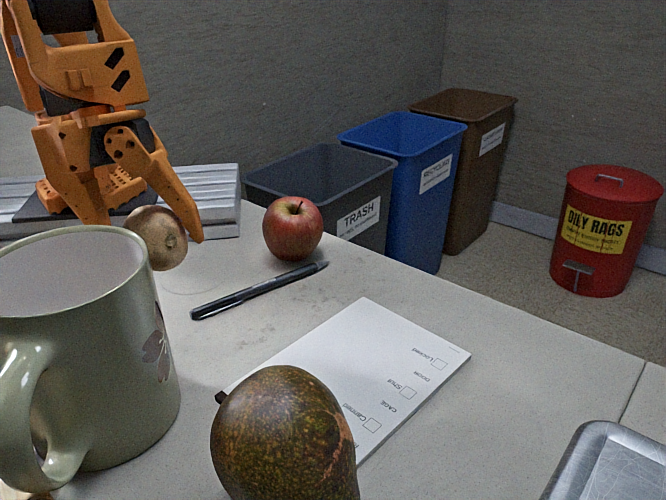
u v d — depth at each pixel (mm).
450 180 1879
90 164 335
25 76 438
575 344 415
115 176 560
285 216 491
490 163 2126
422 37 2133
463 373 390
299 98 1694
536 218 2316
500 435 342
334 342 415
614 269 1875
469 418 354
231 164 646
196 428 351
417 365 391
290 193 1644
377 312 447
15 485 254
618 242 1813
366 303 458
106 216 364
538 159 2217
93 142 330
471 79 2264
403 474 319
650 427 345
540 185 2258
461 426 349
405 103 2195
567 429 345
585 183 1814
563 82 2029
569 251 1926
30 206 541
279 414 252
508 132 2254
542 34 2007
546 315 1867
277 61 1570
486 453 330
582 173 1878
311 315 453
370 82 1960
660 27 1761
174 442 342
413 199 1705
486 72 2209
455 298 470
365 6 1798
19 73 435
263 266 521
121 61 331
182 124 1384
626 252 1840
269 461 244
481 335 426
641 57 1831
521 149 2247
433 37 2197
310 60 1677
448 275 2094
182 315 456
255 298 475
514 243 2298
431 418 355
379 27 1895
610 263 1861
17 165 764
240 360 406
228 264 525
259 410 254
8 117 971
